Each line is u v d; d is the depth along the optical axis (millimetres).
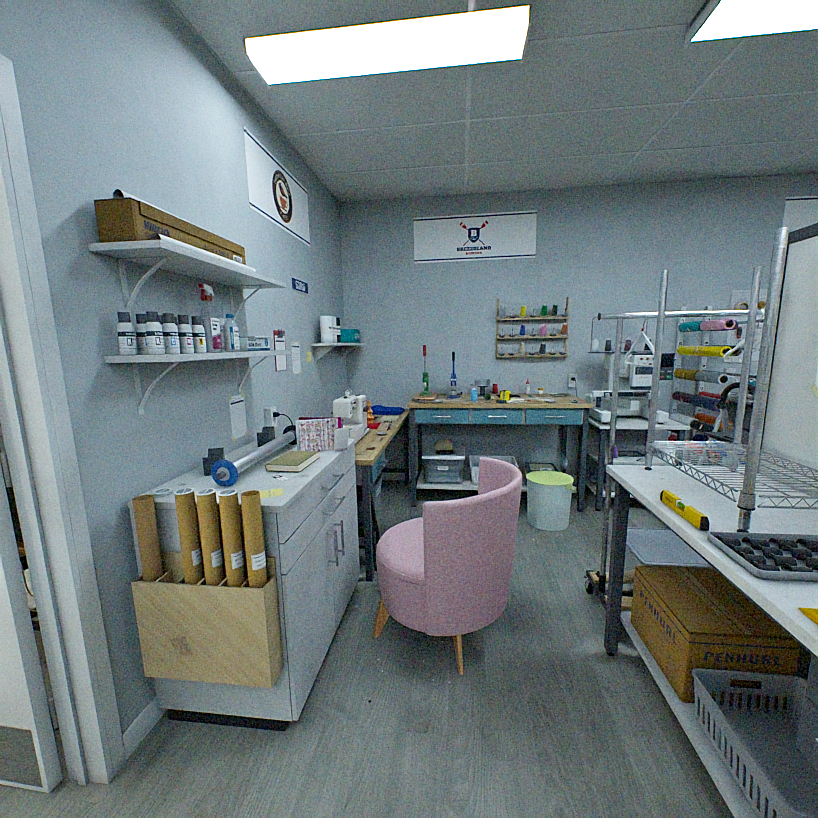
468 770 1333
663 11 1658
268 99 2201
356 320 3974
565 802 1235
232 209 2030
